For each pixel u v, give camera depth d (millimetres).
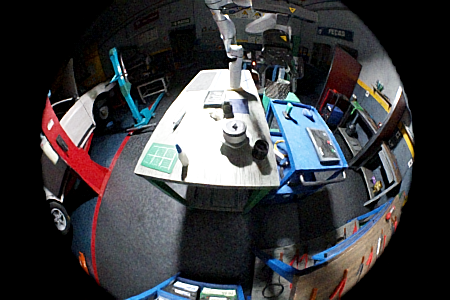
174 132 545
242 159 445
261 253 579
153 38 2939
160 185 544
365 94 958
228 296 359
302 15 71
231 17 2527
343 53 839
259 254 582
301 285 118
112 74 3812
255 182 386
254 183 384
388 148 478
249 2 157
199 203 964
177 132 544
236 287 488
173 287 370
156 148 481
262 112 636
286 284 410
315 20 67
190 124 577
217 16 310
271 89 238
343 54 856
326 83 1501
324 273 118
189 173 410
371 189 763
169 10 1908
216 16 311
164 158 447
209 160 444
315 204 1043
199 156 456
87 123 1116
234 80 763
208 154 461
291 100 936
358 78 1033
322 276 112
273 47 198
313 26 1610
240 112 632
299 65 201
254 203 640
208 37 3310
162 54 3742
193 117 613
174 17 2293
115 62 801
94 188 934
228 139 442
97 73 2897
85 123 1057
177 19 2413
